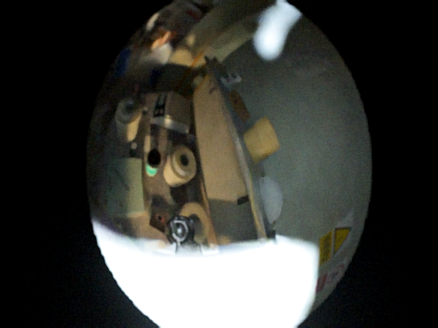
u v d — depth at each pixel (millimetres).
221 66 448
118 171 199
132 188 259
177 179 424
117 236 108
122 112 168
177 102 605
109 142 160
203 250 126
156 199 391
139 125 378
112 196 141
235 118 300
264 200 236
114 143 197
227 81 385
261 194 242
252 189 215
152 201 366
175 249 115
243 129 335
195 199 622
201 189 613
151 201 360
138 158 349
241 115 348
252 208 211
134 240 193
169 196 468
